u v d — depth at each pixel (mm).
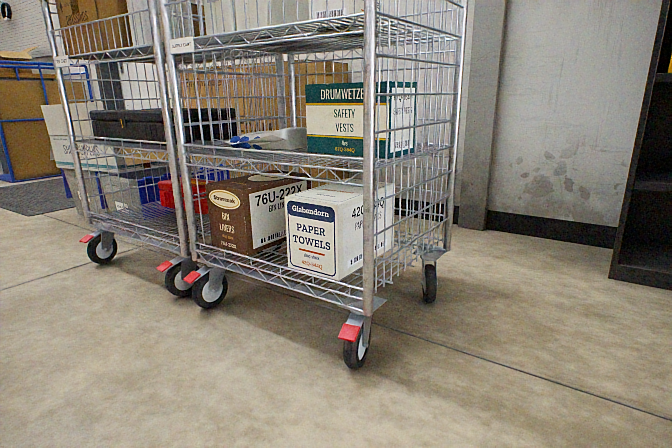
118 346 1157
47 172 3729
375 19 788
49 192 3089
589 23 1653
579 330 1195
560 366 1040
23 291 1501
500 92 1903
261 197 1247
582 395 939
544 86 1797
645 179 1430
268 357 1096
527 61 1810
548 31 1738
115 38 1403
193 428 865
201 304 1317
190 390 977
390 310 1324
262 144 1212
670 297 1376
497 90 1878
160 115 1361
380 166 908
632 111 1647
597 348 1110
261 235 1274
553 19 1718
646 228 1706
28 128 3559
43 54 4216
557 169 1851
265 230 1284
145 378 1022
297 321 1269
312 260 1101
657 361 1053
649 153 1637
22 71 4053
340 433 845
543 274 1567
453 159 1274
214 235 1320
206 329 1234
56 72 1531
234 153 1183
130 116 1451
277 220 1319
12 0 4299
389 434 841
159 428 866
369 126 842
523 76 1833
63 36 1501
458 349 1117
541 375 1008
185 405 930
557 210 1893
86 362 1088
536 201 1934
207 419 888
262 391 970
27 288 1525
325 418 885
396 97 925
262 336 1193
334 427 861
